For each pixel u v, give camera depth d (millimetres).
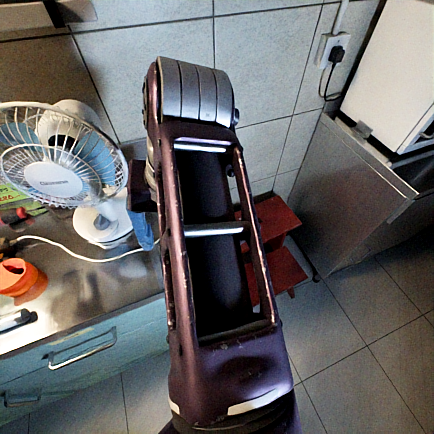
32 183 370
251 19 551
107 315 453
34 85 490
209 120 172
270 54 633
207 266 133
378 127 731
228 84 173
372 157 729
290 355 1141
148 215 582
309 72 723
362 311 1264
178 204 130
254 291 1073
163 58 161
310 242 1221
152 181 237
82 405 1024
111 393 1049
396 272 1395
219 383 104
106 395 1045
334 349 1157
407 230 1095
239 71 636
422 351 1155
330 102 831
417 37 568
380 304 1286
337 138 837
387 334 1200
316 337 1188
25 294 466
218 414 100
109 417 1001
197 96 162
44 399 865
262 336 120
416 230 1196
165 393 1051
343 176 865
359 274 1386
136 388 1060
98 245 532
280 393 112
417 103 611
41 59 463
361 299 1301
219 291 129
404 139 671
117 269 499
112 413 1009
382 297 1308
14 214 549
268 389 109
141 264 506
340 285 1346
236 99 698
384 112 699
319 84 774
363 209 825
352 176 826
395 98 658
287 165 1057
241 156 159
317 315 1250
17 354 431
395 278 1373
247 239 153
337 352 1150
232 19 536
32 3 336
